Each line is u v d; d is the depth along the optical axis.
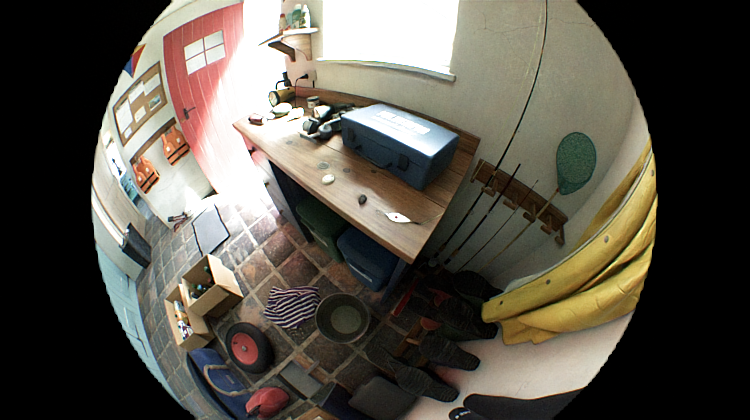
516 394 0.119
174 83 0.526
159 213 0.917
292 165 0.470
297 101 0.872
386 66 0.514
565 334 0.140
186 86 0.666
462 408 0.192
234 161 1.559
